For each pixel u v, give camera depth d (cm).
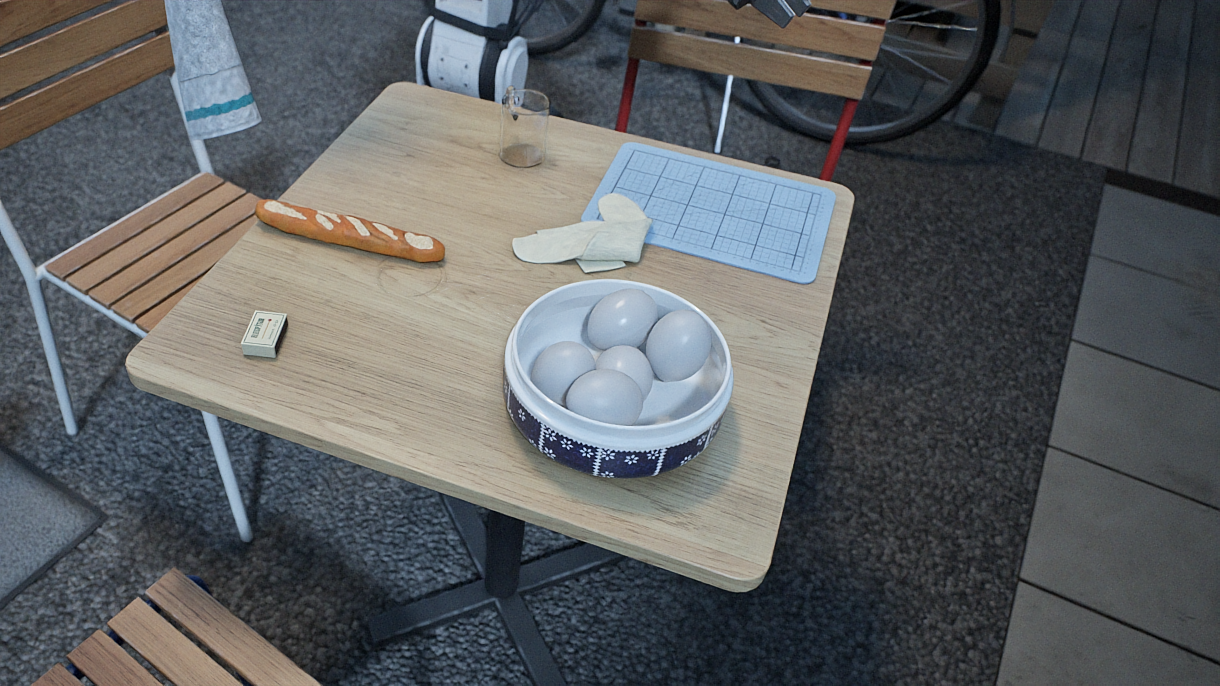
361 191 119.5
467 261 110.7
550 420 85.4
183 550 171.0
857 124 281.8
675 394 96.2
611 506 87.1
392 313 104.0
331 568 169.6
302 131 267.7
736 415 95.5
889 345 215.7
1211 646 165.6
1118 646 165.0
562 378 88.7
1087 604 170.6
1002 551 177.8
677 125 277.5
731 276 110.7
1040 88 300.8
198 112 115.6
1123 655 163.8
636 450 84.1
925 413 201.5
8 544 169.1
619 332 93.0
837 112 286.2
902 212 251.7
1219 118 292.1
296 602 164.6
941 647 163.5
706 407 84.9
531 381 92.2
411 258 109.5
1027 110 290.9
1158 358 216.1
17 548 168.6
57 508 174.9
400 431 92.4
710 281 109.9
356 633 161.0
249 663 106.4
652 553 84.2
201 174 171.1
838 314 222.4
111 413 192.8
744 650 161.6
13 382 197.6
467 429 92.9
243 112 115.2
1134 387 209.5
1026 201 257.5
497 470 89.5
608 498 87.7
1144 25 335.1
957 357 213.8
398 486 182.8
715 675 158.2
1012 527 181.7
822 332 104.6
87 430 189.4
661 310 97.7
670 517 86.5
